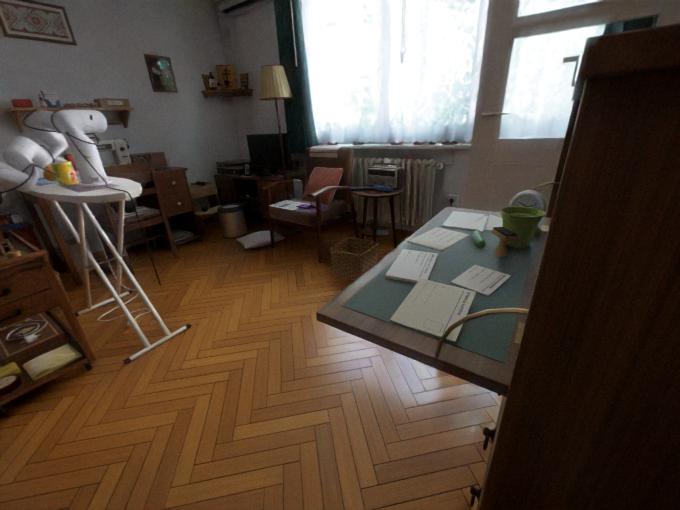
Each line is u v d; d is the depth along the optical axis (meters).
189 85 3.192
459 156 2.395
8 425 1.212
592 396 0.295
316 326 1.696
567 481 0.344
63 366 1.369
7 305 1.147
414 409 1.182
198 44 3.186
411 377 1.328
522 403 0.341
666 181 0.214
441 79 2.116
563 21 1.535
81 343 1.382
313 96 2.801
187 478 0.992
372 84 2.455
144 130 2.930
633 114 0.212
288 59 2.653
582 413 0.307
